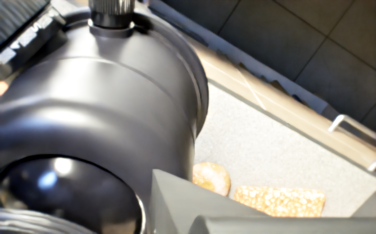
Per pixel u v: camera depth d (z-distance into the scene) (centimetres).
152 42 14.4
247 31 137.3
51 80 10.8
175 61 14.7
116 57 12.4
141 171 10.1
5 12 11.7
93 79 11.0
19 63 12.2
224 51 126.9
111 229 10.4
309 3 135.7
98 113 9.9
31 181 10.0
